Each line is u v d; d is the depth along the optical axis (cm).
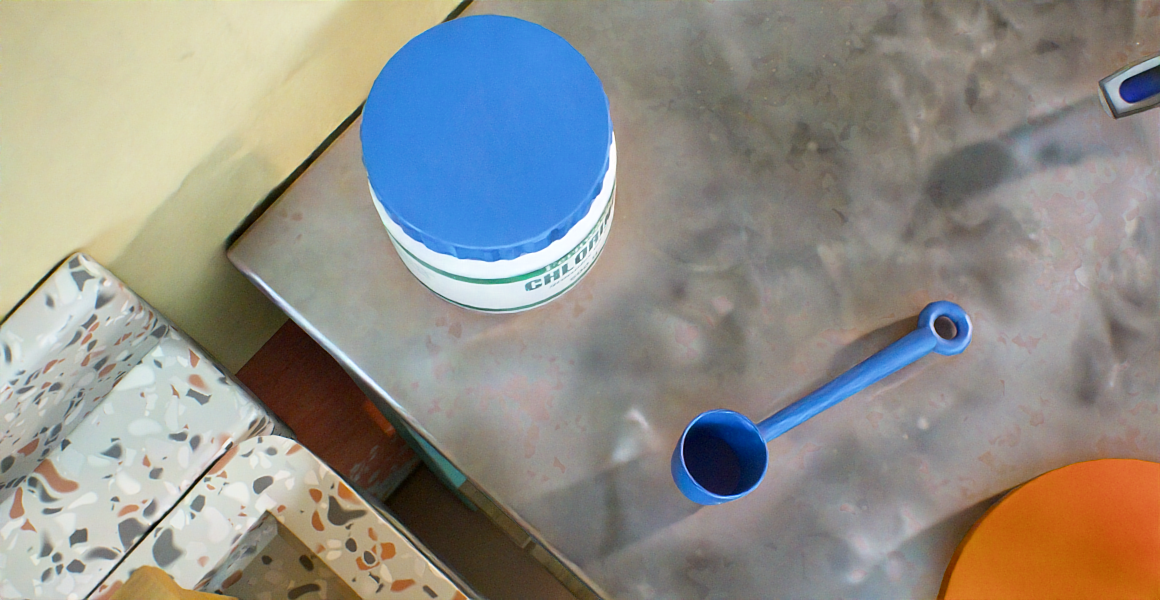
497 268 57.3
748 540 61.8
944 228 65.1
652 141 66.0
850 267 64.6
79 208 52.6
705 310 64.2
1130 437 62.8
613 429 62.9
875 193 65.5
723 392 63.3
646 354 63.7
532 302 62.7
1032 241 64.9
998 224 65.1
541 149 55.5
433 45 56.6
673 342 63.8
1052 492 60.3
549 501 62.2
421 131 55.7
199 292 67.2
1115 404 63.2
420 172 55.3
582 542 61.8
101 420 60.9
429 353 63.7
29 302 53.5
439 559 122.3
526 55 56.4
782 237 65.0
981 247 64.9
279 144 62.8
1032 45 67.2
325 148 67.3
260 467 60.5
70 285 53.6
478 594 124.4
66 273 53.7
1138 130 66.2
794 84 66.7
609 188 58.2
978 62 66.9
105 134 50.4
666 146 66.0
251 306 73.9
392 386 63.4
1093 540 57.2
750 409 63.1
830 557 61.6
